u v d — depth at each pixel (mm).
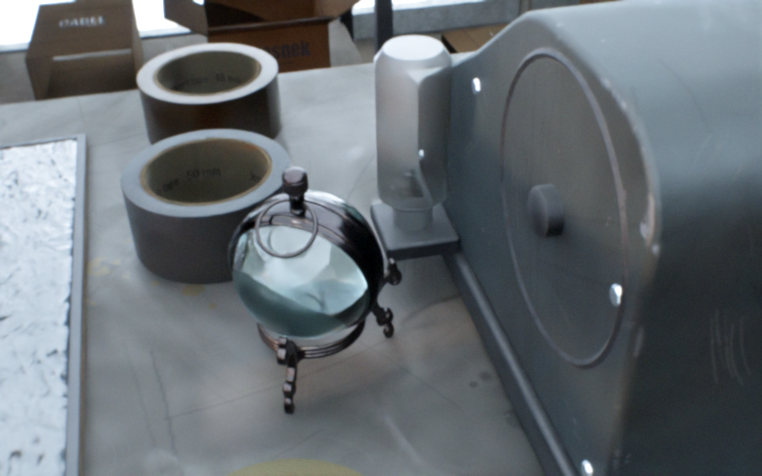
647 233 291
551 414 409
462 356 484
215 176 601
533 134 379
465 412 451
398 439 437
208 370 480
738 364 332
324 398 461
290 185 405
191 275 537
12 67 2413
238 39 2201
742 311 316
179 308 523
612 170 309
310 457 429
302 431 443
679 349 320
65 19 2242
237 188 605
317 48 2259
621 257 312
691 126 290
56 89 2287
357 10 3009
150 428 447
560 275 372
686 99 295
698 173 287
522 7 1868
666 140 287
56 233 568
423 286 534
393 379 471
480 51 436
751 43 324
